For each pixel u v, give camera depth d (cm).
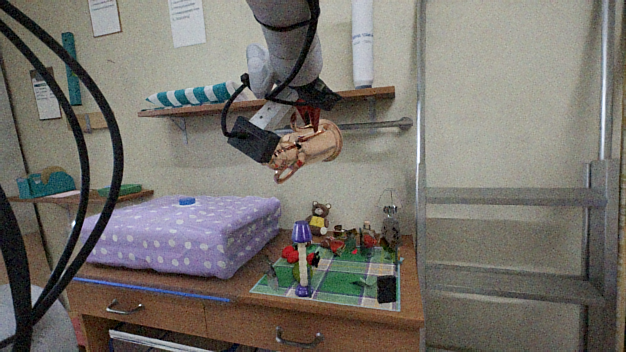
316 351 63.0
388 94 80.5
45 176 128.9
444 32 83.5
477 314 95.7
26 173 149.6
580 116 77.7
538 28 76.8
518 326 92.6
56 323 23.5
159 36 112.3
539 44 77.4
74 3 121.8
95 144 133.4
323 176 102.9
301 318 62.6
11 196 131.1
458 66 84.0
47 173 129.7
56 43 20.0
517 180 85.0
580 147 78.9
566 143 79.7
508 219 87.6
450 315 98.5
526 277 78.1
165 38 111.7
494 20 79.4
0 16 136.4
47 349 22.4
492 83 82.3
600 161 70.4
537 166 82.8
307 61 38.1
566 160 80.5
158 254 73.9
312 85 44.2
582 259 76.4
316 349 62.9
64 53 20.2
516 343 93.7
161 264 74.4
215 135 113.1
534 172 83.3
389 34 87.9
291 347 64.9
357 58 82.0
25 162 151.0
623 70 73.3
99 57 123.2
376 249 86.0
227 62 105.8
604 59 69.5
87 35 122.9
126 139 127.2
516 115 82.0
